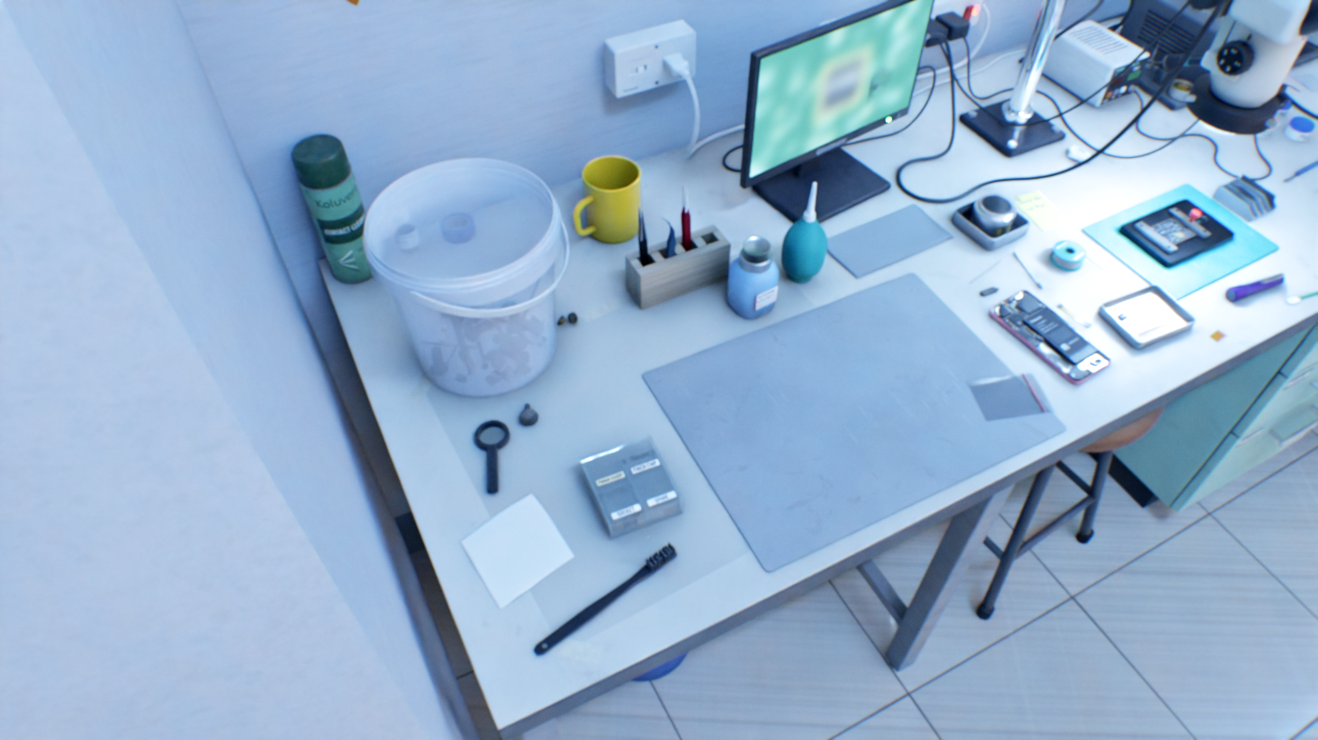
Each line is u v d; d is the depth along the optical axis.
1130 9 1.429
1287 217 1.237
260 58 0.961
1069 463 1.894
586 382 1.031
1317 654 1.599
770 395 1.015
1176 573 1.716
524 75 1.135
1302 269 1.163
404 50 1.035
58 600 0.323
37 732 0.371
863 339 1.074
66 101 0.219
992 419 0.991
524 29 1.090
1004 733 1.515
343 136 1.074
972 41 1.492
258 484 0.332
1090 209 1.245
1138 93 1.411
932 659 1.606
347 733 0.505
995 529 1.787
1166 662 1.595
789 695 1.563
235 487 0.328
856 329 1.085
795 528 0.900
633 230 1.187
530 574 0.867
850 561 0.888
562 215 1.233
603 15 1.129
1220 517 1.801
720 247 1.098
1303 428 1.619
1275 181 1.293
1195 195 1.263
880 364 1.047
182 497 0.318
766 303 1.086
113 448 0.288
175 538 0.331
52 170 0.219
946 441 0.972
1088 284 1.142
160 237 0.287
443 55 1.063
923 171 1.301
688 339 1.076
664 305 1.115
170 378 0.280
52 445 0.276
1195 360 1.053
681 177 1.290
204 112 0.701
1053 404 1.009
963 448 0.965
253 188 1.059
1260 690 1.556
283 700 0.448
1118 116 1.404
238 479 0.326
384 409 1.004
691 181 1.284
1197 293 1.131
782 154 1.156
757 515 0.910
